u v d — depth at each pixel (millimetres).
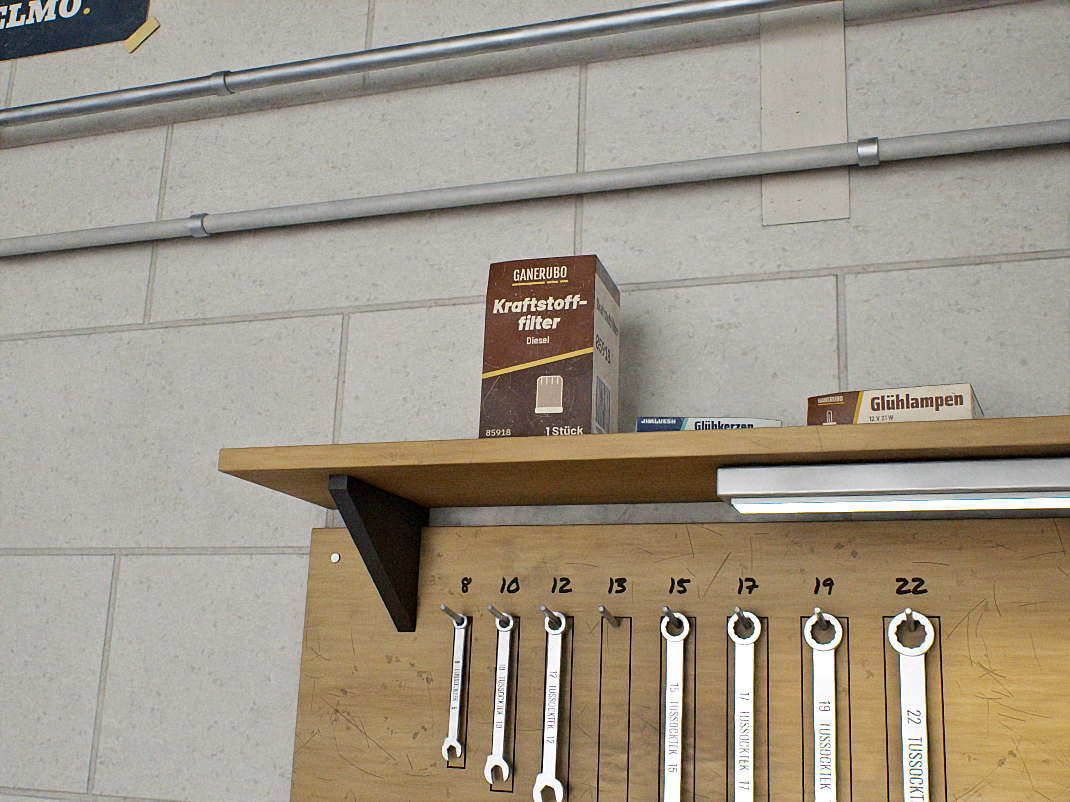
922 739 949
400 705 1118
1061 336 1022
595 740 1051
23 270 1428
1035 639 955
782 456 885
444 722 1100
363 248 1277
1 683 1294
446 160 1269
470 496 1102
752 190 1147
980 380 1035
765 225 1133
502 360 1001
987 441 829
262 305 1302
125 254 1382
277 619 1203
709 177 1131
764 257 1127
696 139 1180
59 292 1401
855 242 1102
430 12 1323
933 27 1127
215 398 1292
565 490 1054
